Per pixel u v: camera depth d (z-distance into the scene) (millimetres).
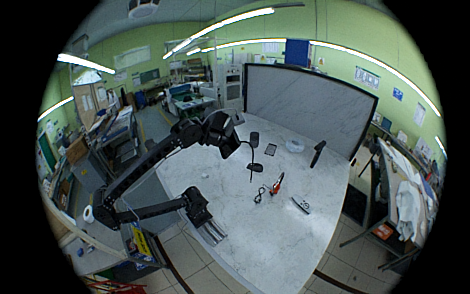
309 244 467
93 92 1178
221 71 2550
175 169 872
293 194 719
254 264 419
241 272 388
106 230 404
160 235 1106
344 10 1064
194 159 962
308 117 1120
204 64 6605
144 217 336
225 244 498
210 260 972
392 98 1539
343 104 804
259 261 430
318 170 868
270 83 1234
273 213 629
